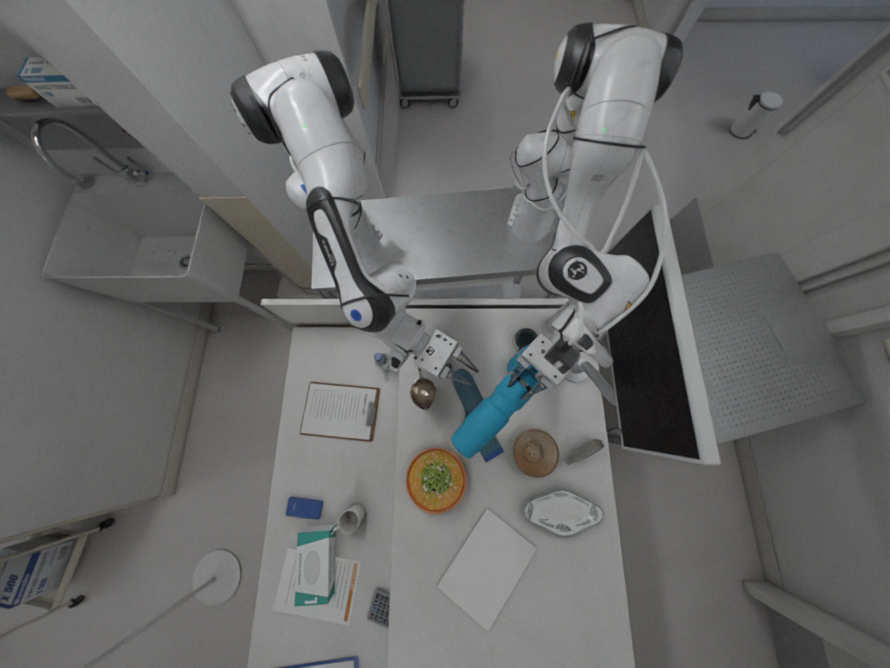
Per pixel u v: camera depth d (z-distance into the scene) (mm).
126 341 1661
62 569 1726
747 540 1822
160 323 1860
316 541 1094
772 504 1738
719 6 2857
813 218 1433
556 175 880
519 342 1056
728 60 2823
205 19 1053
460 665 850
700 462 466
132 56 809
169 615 1776
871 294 1300
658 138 2603
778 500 1706
